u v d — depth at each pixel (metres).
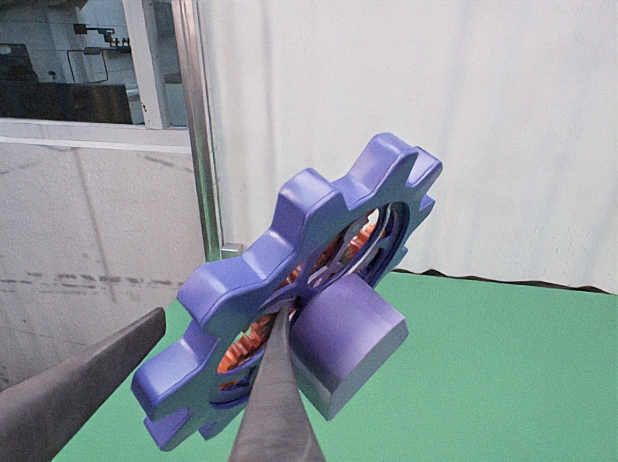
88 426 0.525
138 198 1.015
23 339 1.368
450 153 0.755
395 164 0.152
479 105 0.697
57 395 0.104
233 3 0.710
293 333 0.188
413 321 0.710
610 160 0.695
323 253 0.196
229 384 0.213
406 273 0.855
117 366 0.132
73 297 1.226
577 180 0.727
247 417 0.087
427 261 0.855
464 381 0.587
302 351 0.187
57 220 1.106
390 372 0.603
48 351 1.367
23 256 1.196
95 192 1.037
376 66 0.711
